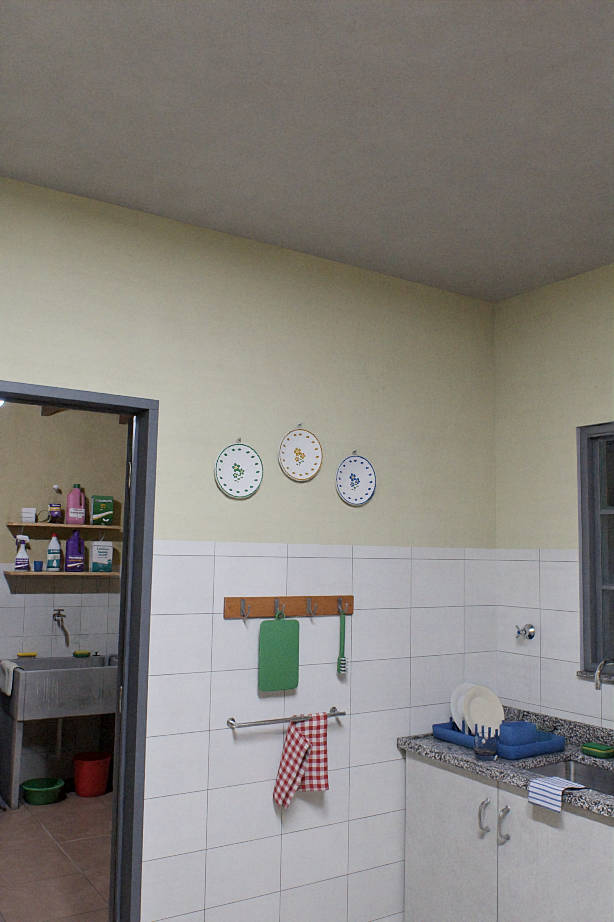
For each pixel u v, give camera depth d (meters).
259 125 2.165
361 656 3.074
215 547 2.775
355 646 3.063
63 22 1.737
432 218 2.750
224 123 2.157
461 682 3.345
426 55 1.838
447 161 2.343
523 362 3.481
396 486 3.248
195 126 2.174
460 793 2.849
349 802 2.984
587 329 3.201
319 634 2.978
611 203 2.591
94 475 5.766
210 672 2.722
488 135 2.189
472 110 2.066
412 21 1.718
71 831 4.427
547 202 2.599
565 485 3.234
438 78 1.928
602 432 3.127
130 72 1.925
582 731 3.037
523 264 3.164
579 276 3.256
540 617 3.284
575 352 3.244
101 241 2.647
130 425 2.840
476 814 2.774
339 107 2.068
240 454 2.854
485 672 3.426
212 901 2.647
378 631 3.130
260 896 2.746
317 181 2.491
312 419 3.050
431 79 1.933
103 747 5.491
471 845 2.781
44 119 2.144
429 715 3.234
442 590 3.332
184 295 2.799
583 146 2.232
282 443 2.943
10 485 5.434
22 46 1.823
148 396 2.691
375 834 3.036
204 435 2.793
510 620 3.421
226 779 2.717
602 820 2.344
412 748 3.044
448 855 2.872
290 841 2.831
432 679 3.259
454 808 2.868
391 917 3.042
